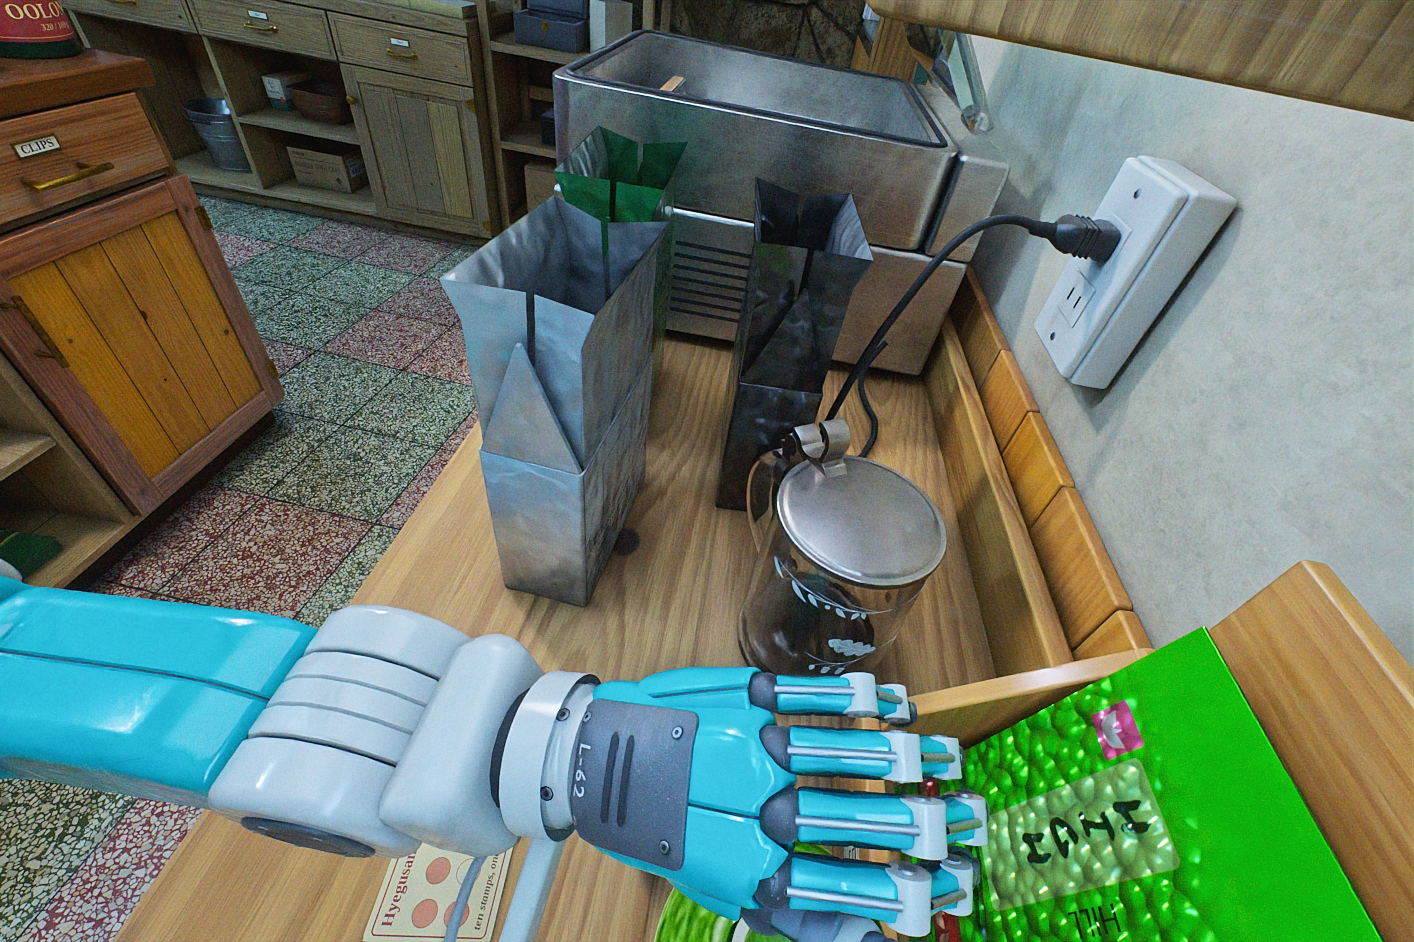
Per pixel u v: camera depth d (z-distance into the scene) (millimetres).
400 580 385
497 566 403
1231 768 180
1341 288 248
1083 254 355
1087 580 357
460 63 2138
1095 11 117
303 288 2207
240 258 2296
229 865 267
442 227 2560
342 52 2156
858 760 138
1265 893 162
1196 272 331
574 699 168
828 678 152
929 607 432
